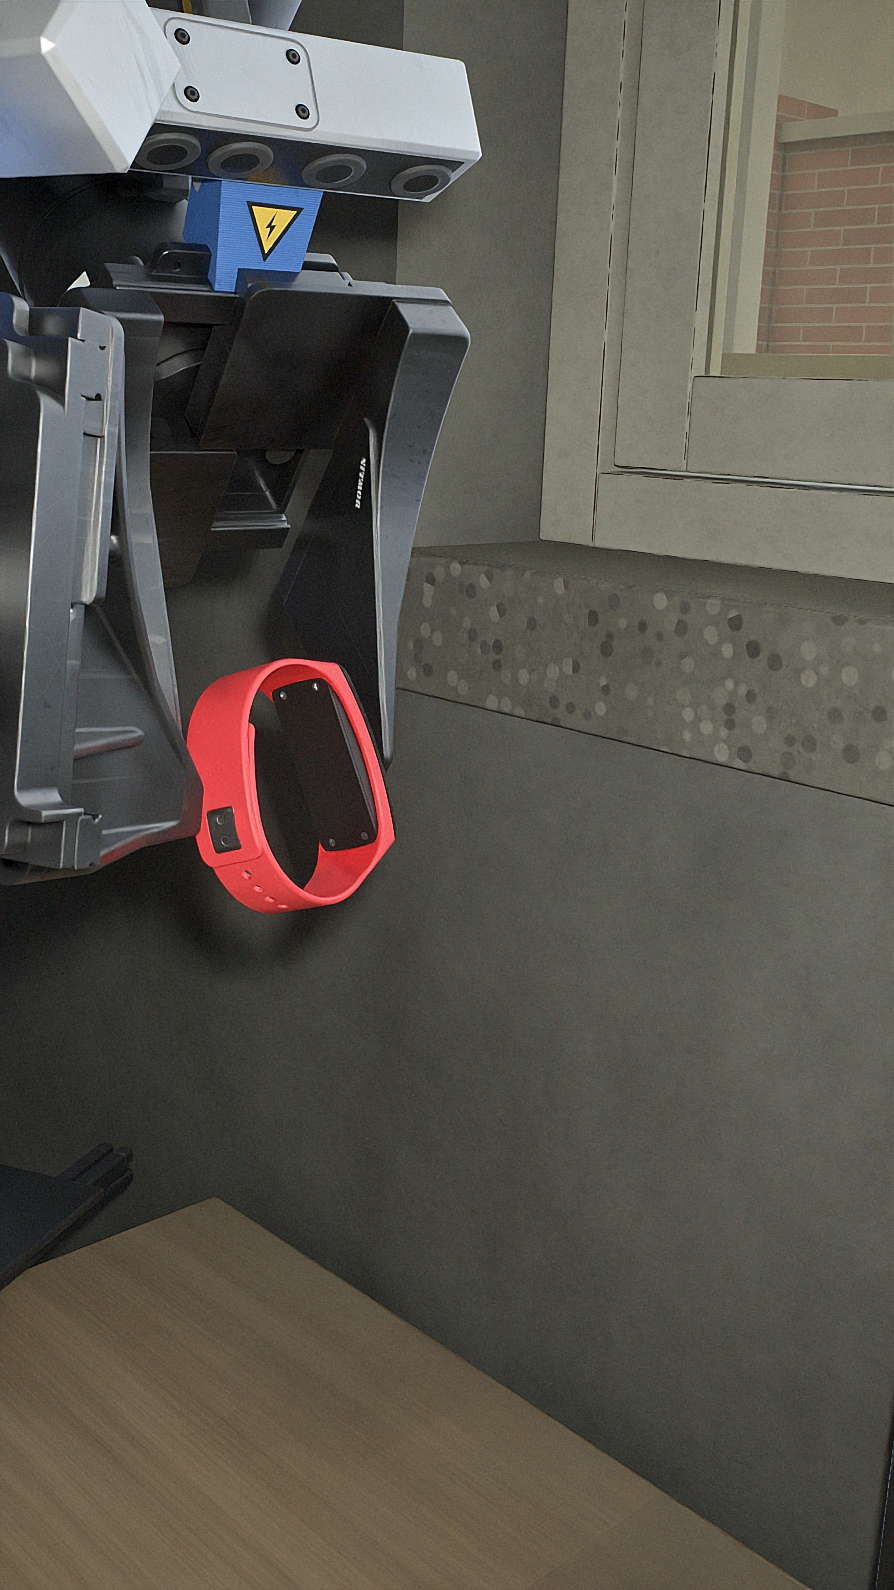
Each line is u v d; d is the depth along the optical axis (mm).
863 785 523
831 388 634
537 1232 682
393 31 639
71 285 414
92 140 243
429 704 682
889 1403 560
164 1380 674
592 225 700
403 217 655
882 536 618
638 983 618
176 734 344
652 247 688
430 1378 682
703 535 680
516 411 724
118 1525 588
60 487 255
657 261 687
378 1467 625
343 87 356
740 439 669
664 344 690
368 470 413
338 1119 775
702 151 662
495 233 692
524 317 715
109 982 920
